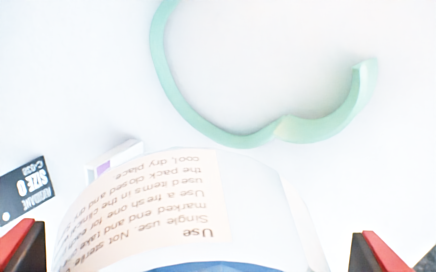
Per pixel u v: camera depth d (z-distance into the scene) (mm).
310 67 210
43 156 292
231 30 221
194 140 246
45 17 263
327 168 221
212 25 224
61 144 285
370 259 107
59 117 280
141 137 259
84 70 262
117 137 266
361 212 220
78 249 113
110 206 116
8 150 306
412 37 190
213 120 238
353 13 197
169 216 108
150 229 106
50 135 287
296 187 230
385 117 203
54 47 266
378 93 202
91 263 106
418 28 188
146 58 244
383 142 207
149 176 119
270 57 217
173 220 107
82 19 253
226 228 106
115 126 265
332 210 225
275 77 218
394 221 215
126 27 244
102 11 247
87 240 113
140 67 247
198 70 234
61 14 258
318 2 201
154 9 234
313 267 110
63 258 117
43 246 116
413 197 208
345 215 223
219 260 99
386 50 196
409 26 190
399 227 214
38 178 289
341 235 227
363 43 199
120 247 105
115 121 264
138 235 106
